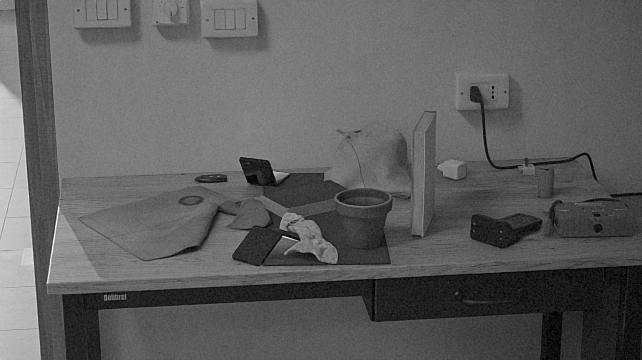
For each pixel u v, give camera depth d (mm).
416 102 3305
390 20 3234
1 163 5780
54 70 3179
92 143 3243
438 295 2776
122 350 3418
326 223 2941
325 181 3114
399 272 2732
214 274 2691
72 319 2709
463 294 2779
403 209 3027
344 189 3063
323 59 3245
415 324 3489
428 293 2772
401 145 3177
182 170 3290
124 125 3239
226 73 3228
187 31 3186
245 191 3141
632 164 3421
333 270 2714
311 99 3272
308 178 3215
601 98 3357
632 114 3379
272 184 3154
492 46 3283
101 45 3173
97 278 2675
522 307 2807
